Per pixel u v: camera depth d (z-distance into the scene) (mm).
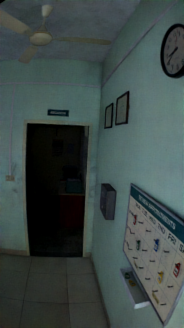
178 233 686
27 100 2445
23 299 1840
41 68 2399
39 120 2523
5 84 2326
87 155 2740
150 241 931
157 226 871
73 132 5711
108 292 1746
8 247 2734
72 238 3592
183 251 633
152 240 909
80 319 1681
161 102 889
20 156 2557
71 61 2459
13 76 2338
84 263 2823
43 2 1051
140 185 1150
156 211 895
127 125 1431
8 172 2558
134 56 1249
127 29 1372
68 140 5724
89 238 2955
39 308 1754
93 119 2663
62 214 3978
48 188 5849
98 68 2547
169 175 816
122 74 1567
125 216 1404
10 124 2442
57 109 2547
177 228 698
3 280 2085
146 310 868
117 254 1545
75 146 5793
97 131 2701
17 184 2611
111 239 1772
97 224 2538
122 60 1534
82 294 2121
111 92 1978
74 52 2206
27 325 1443
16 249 2764
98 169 2614
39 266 2596
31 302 1824
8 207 2637
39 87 2445
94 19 1380
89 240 2962
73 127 5686
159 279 757
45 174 5762
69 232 3826
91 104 2621
